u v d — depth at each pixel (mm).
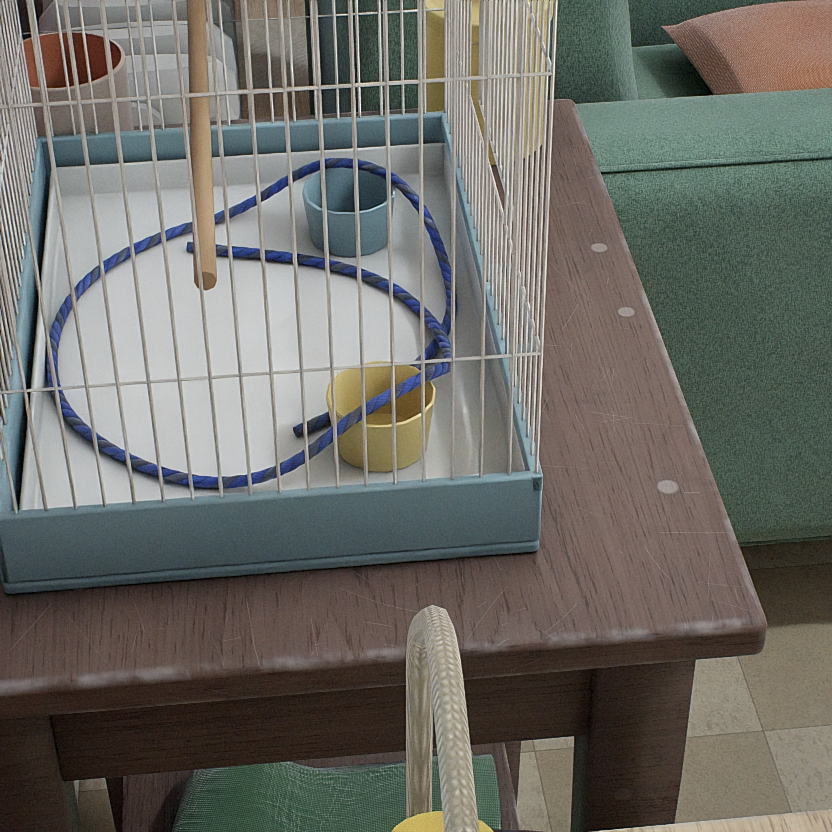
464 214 1054
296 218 1117
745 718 1819
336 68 1115
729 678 1862
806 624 1922
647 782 956
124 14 1609
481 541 884
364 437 840
